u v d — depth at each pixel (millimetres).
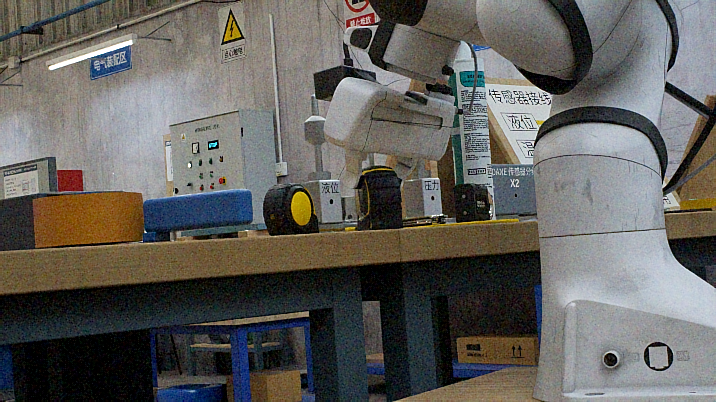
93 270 1005
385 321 1309
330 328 1223
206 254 1083
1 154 11076
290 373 5200
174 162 8549
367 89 1329
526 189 1955
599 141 1037
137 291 1067
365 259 1213
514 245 1369
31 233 1443
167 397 5367
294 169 8062
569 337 1021
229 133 8077
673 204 2454
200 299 1111
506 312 6756
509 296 6738
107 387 1775
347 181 1390
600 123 1052
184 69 8954
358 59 7588
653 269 1024
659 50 1088
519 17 987
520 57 1006
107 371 1777
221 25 8608
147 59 9307
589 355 1018
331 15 7762
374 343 7537
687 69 5892
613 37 1028
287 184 1480
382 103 1349
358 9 7573
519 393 1120
